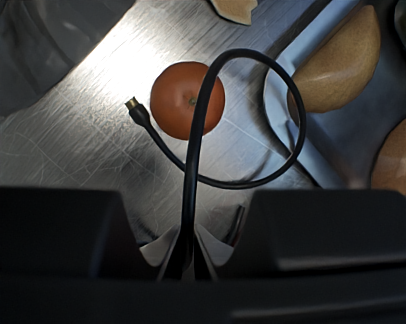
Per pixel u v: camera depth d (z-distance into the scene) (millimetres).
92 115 232
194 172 127
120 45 227
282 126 244
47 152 230
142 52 231
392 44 272
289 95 246
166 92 208
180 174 256
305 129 236
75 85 225
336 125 274
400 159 276
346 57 239
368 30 242
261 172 271
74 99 227
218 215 270
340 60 239
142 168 248
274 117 241
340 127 275
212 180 258
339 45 242
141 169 248
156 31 230
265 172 272
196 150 128
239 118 258
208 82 142
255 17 244
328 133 274
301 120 232
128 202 251
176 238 112
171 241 105
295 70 237
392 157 279
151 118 242
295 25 252
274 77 235
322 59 242
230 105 254
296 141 249
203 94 138
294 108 254
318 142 265
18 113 219
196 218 266
